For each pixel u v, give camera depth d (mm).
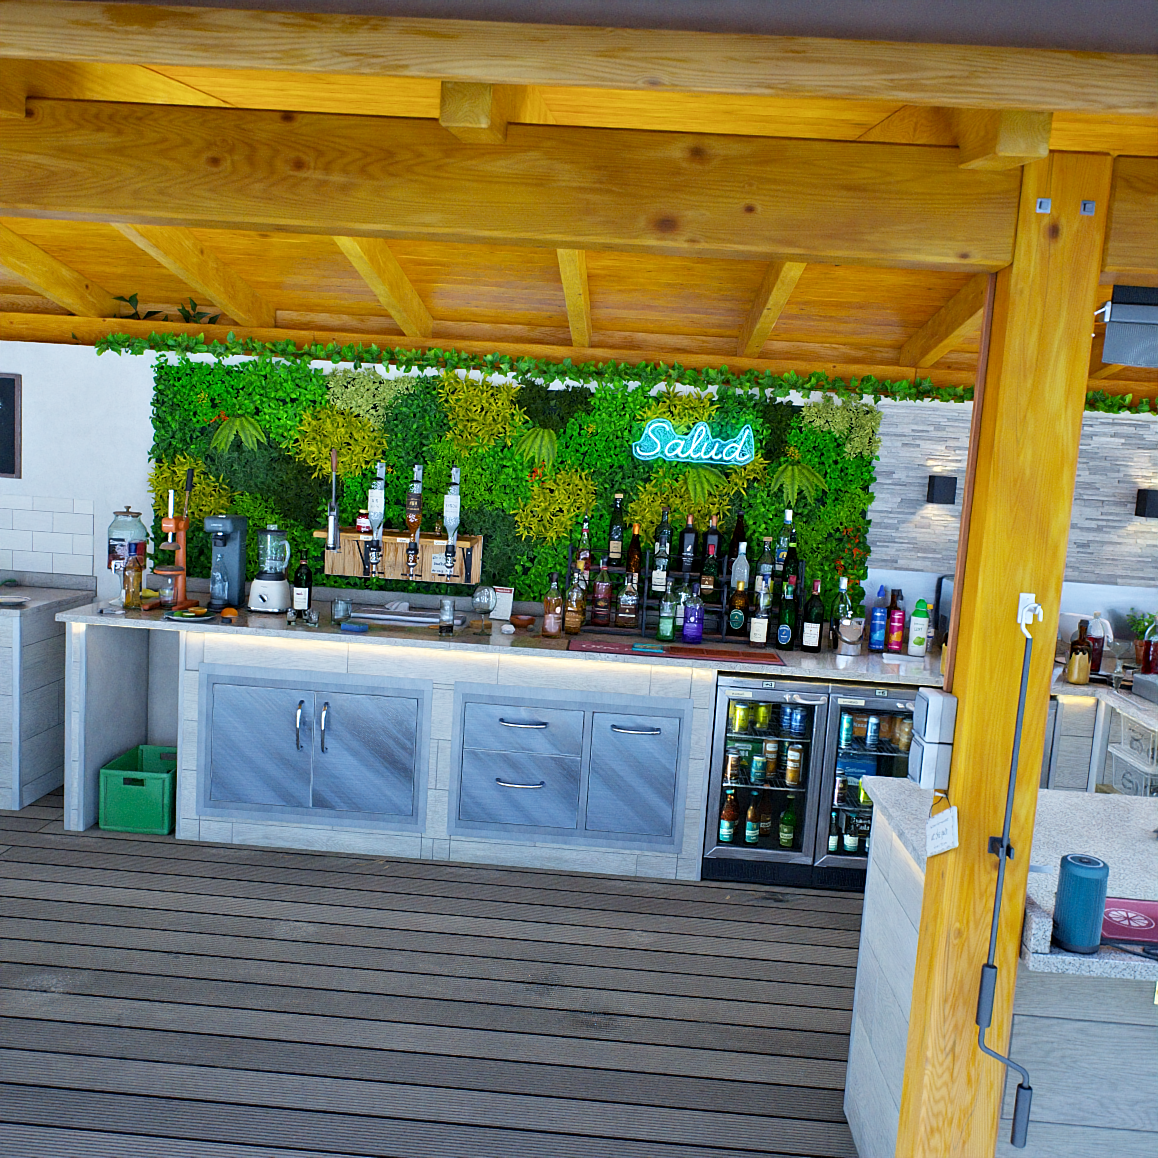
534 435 5119
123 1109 2805
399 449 5193
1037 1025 2090
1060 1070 2098
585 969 3720
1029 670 1872
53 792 5122
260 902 4079
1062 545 1845
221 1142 2705
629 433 5166
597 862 4566
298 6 1493
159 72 2332
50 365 5280
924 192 1791
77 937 3711
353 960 3679
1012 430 1827
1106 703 4326
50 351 5272
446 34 1546
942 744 1942
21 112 1835
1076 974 1890
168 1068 2996
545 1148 2760
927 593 5196
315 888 4237
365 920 3985
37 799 5013
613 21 1474
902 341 5409
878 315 4998
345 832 4604
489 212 1828
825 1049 3310
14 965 3496
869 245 1805
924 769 1945
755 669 4408
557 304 5191
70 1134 2692
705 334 5541
